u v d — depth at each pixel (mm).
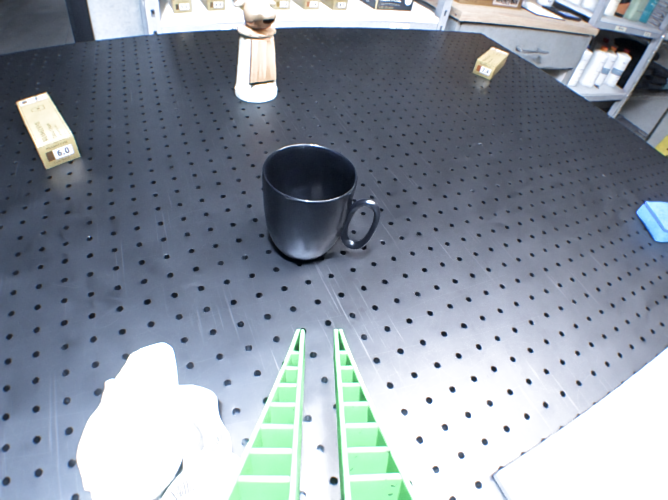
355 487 115
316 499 253
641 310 422
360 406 144
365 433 135
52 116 458
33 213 385
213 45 754
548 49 1415
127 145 488
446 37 1023
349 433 135
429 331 363
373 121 619
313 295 371
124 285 345
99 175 441
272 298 362
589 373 354
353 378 165
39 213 387
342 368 164
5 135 471
